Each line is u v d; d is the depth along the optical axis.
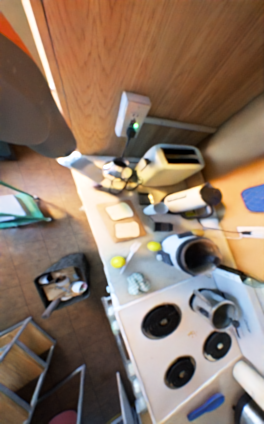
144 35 0.197
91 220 0.472
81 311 1.183
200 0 0.172
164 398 0.469
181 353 0.518
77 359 1.119
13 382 0.789
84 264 1.022
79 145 0.438
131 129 0.352
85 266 1.026
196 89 0.298
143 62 0.231
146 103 0.293
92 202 0.483
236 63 0.256
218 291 0.633
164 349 0.496
